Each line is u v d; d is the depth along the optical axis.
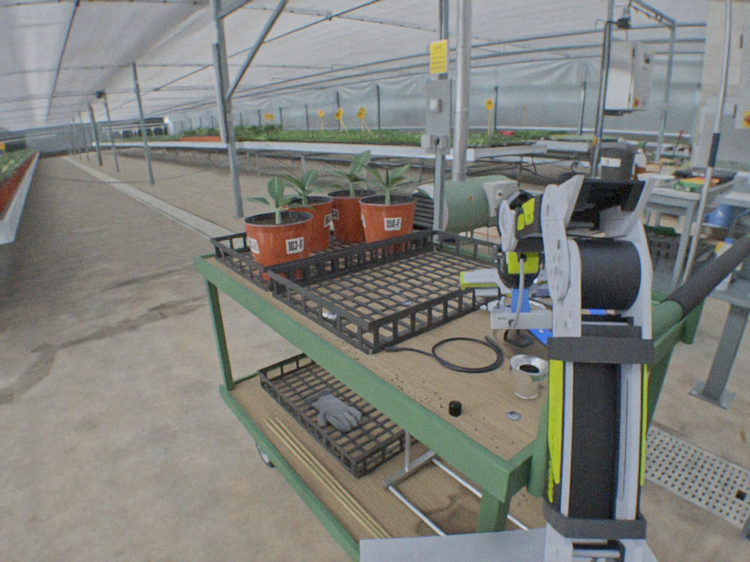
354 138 7.232
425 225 3.569
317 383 1.582
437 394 0.667
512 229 0.556
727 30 1.380
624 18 2.379
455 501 1.073
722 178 2.463
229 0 5.096
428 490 1.111
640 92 2.457
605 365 0.349
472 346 0.805
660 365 0.928
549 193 0.366
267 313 0.983
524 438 0.568
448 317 0.897
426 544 0.514
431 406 0.640
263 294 1.082
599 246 0.320
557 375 0.329
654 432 1.688
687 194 2.182
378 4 5.660
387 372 0.730
